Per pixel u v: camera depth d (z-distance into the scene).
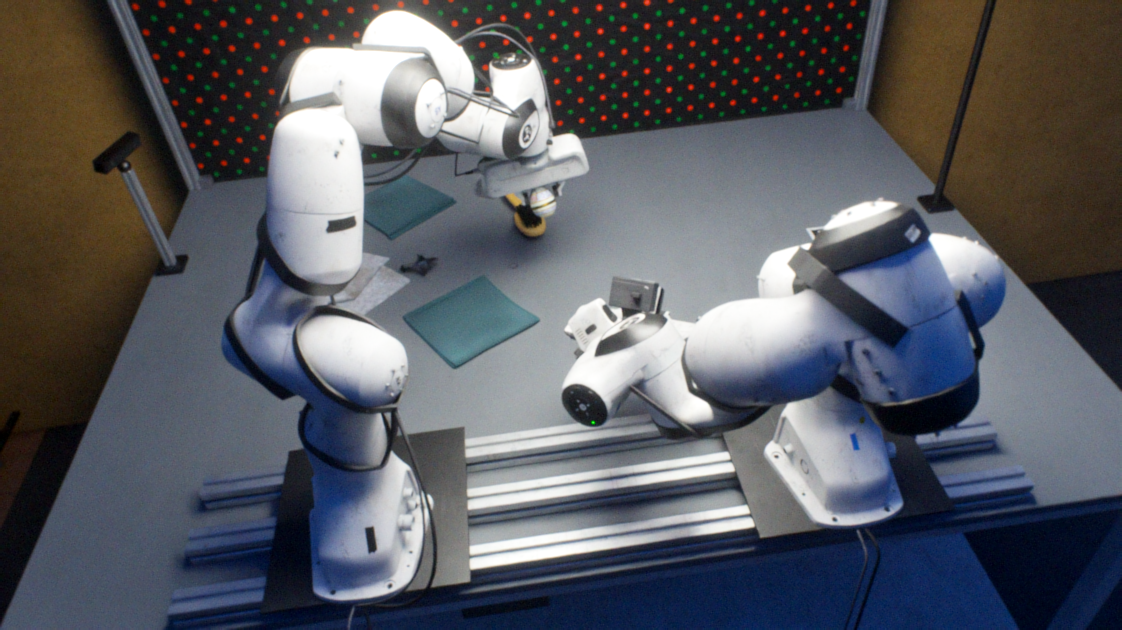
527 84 1.342
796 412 1.205
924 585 1.870
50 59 1.995
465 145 1.350
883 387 0.721
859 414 1.156
